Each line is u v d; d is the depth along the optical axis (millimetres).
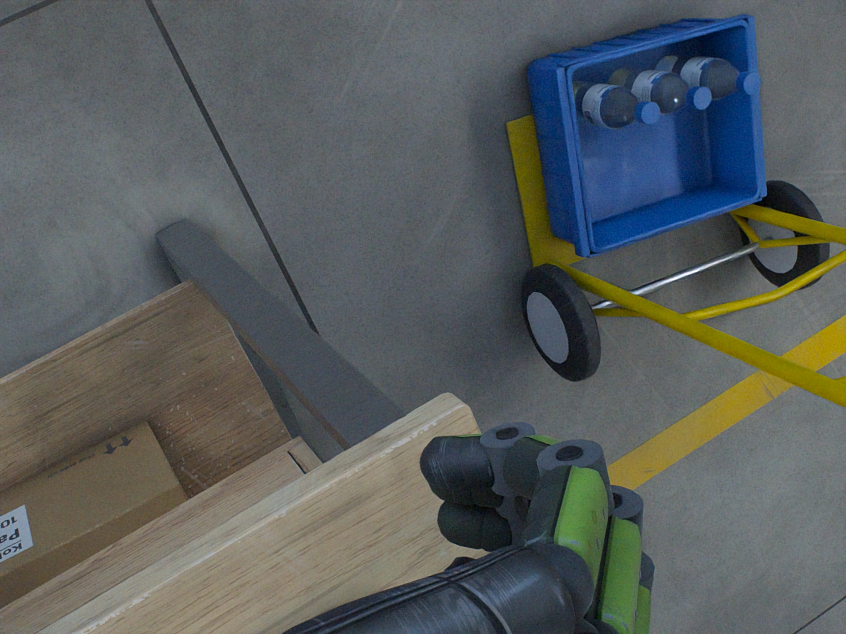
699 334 1431
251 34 1490
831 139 1969
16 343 1483
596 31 1707
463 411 752
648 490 2039
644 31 1696
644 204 1815
